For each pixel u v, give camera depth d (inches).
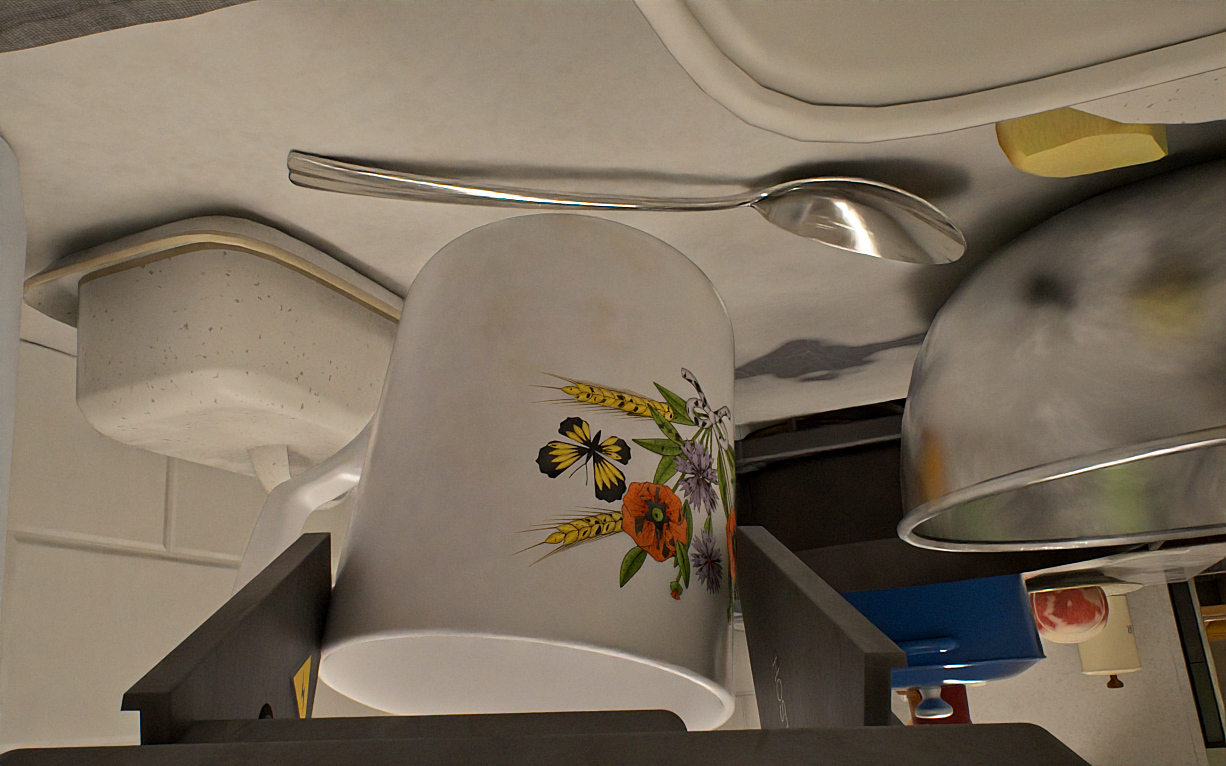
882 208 12.97
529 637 6.06
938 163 12.53
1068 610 68.91
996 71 6.89
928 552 33.03
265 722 4.28
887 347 19.28
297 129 10.74
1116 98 6.86
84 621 15.70
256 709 5.24
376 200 12.33
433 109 10.58
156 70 9.61
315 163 11.15
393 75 9.97
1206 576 180.69
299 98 10.21
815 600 5.33
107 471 16.62
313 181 11.47
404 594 6.37
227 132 10.69
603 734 3.79
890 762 3.54
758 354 19.09
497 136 11.17
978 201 13.62
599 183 12.35
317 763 3.54
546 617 6.13
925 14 6.99
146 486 17.31
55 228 12.38
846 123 6.97
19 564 14.86
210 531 18.50
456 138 11.15
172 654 4.49
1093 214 12.64
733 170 12.30
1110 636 81.90
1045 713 86.30
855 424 23.46
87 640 15.69
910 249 13.28
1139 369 11.11
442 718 4.31
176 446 13.70
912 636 44.49
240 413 12.51
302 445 14.14
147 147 10.85
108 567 16.29
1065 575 69.77
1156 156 10.42
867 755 3.60
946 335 13.91
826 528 22.86
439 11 9.12
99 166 11.13
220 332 12.04
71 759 3.58
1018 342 12.39
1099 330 11.58
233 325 12.13
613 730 4.18
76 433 16.19
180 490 18.01
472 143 11.27
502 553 6.33
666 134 11.40
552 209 12.04
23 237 10.50
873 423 23.31
